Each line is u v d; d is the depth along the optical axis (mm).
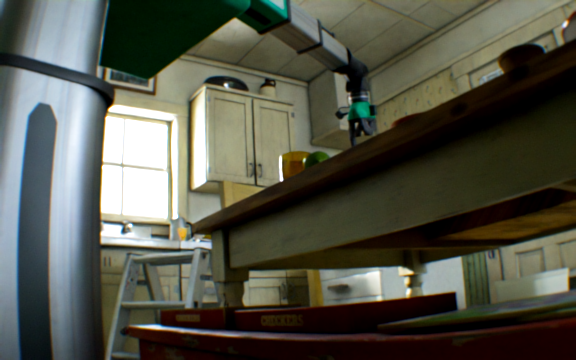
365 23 3625
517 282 2140
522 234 1284
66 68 486
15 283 390
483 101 596
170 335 820
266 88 4035
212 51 3894
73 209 460
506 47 3136
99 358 446
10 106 428
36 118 449
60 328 411
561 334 260
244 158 3581
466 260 3287
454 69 3556
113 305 2475
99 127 521
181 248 2830
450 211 688
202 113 3555
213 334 677
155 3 736
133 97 3519
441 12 3480
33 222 421
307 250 986
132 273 2152
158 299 2308
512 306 391
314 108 4437
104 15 596
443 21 3606
